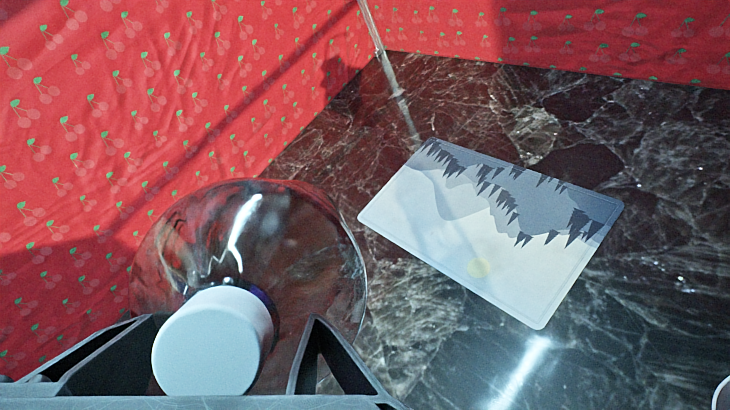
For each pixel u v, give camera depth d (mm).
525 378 554
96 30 739
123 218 889
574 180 713
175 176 939
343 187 938
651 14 691
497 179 778
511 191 748
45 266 813
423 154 899
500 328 608
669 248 584
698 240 576
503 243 690
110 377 118
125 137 835
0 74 669
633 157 695
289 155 1103
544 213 694
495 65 995
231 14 901
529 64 939
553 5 791
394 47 1214
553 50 869
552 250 649
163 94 858
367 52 1228
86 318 907
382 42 1232
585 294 590
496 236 703
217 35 895
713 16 635
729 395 438
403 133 973
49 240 802
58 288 845
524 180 752
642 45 740
